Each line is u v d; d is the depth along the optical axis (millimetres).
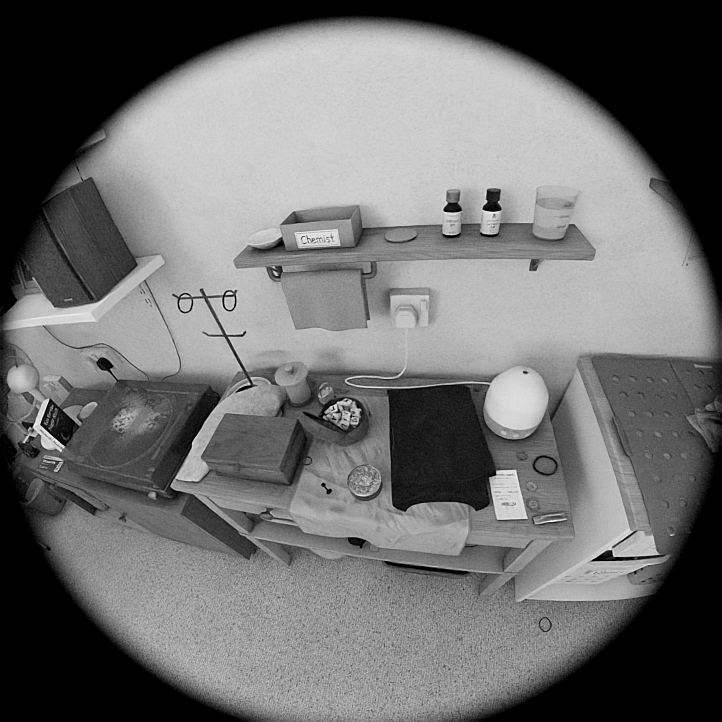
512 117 441
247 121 508
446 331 772
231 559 1302
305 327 707
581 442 701
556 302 660
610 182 471
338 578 1208
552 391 851
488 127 459
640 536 468
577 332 702
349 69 431
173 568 1291
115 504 974
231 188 604
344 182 566
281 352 932
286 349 919
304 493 658
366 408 798
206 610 1161
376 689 929
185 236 701
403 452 681
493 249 497
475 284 669
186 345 987
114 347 1069
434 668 954
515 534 548
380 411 785
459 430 706
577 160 462
